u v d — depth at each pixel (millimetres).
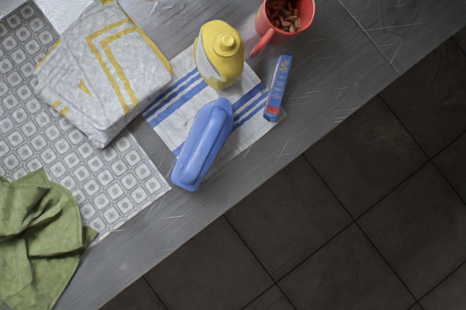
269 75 1116
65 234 1057
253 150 1099
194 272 1928
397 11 1129
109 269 1075
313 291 1917
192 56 1120
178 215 1085
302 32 1125
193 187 1053
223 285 1922
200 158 1012
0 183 1081
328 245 1935
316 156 1970
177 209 1087
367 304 1910
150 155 1099
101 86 1074
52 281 1067
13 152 1099
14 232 1042
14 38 1125
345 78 1114
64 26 1130
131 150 1098
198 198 1089
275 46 1122
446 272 1920
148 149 1101
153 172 1093
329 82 1113
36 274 1067
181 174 1020
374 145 1973
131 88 1065
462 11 1128
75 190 1090
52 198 1073
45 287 1065
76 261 1070
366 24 1126
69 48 1082
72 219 1064
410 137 1975
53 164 1096
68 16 1133
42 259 1071
